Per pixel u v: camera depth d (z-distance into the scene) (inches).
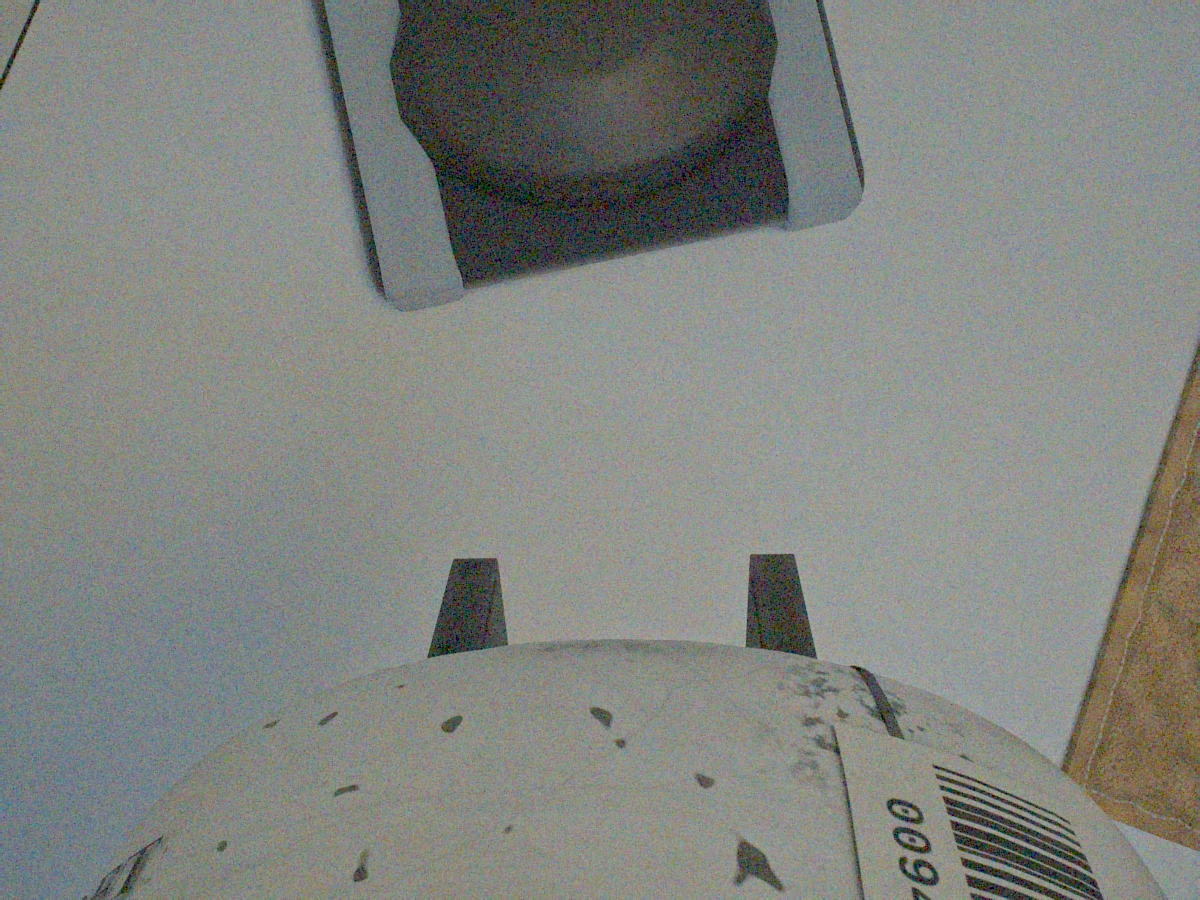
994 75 13.66
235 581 12.78
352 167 12.46
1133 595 13.04
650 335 13.22
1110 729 12.91
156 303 13.00
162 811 2.39
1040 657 13.10
